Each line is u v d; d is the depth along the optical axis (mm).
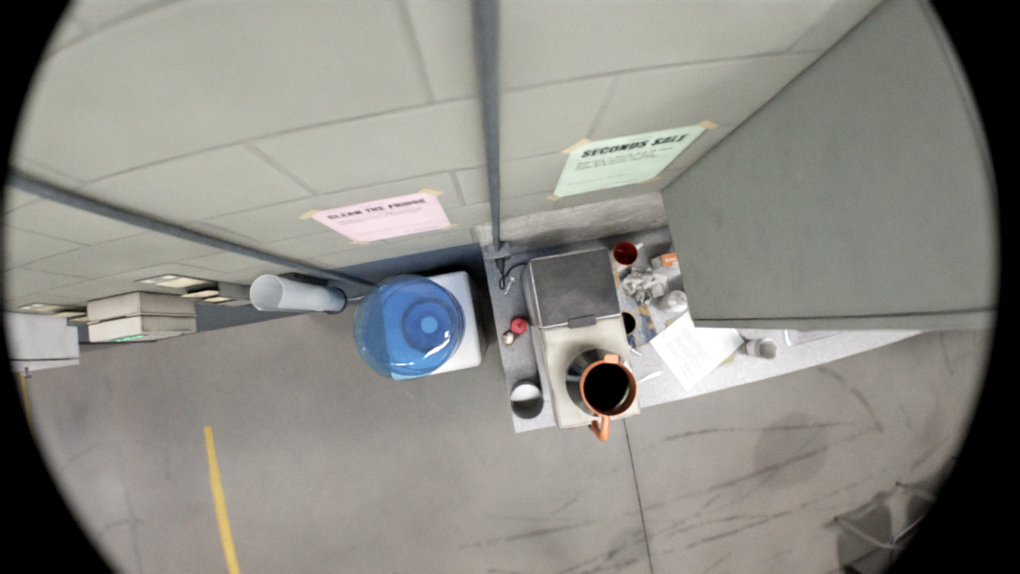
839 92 454
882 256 438
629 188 954
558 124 553
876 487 2264
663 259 1445
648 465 2306
